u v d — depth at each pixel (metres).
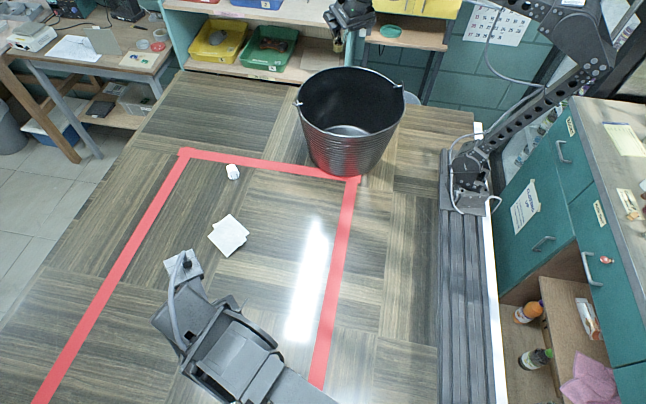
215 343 0.371
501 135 0.891
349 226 1.067
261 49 1.733
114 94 2.136
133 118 2.028
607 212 0.991
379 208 1.107
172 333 0.387
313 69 1.651
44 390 0.800
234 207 1.097
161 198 1.110
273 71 1.629
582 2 0.605
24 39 1.585
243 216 1.079
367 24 0.877
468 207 1.053
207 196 1.119
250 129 1.296
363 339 0.879
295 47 1.753
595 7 0.606
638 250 0.898
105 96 2.132
